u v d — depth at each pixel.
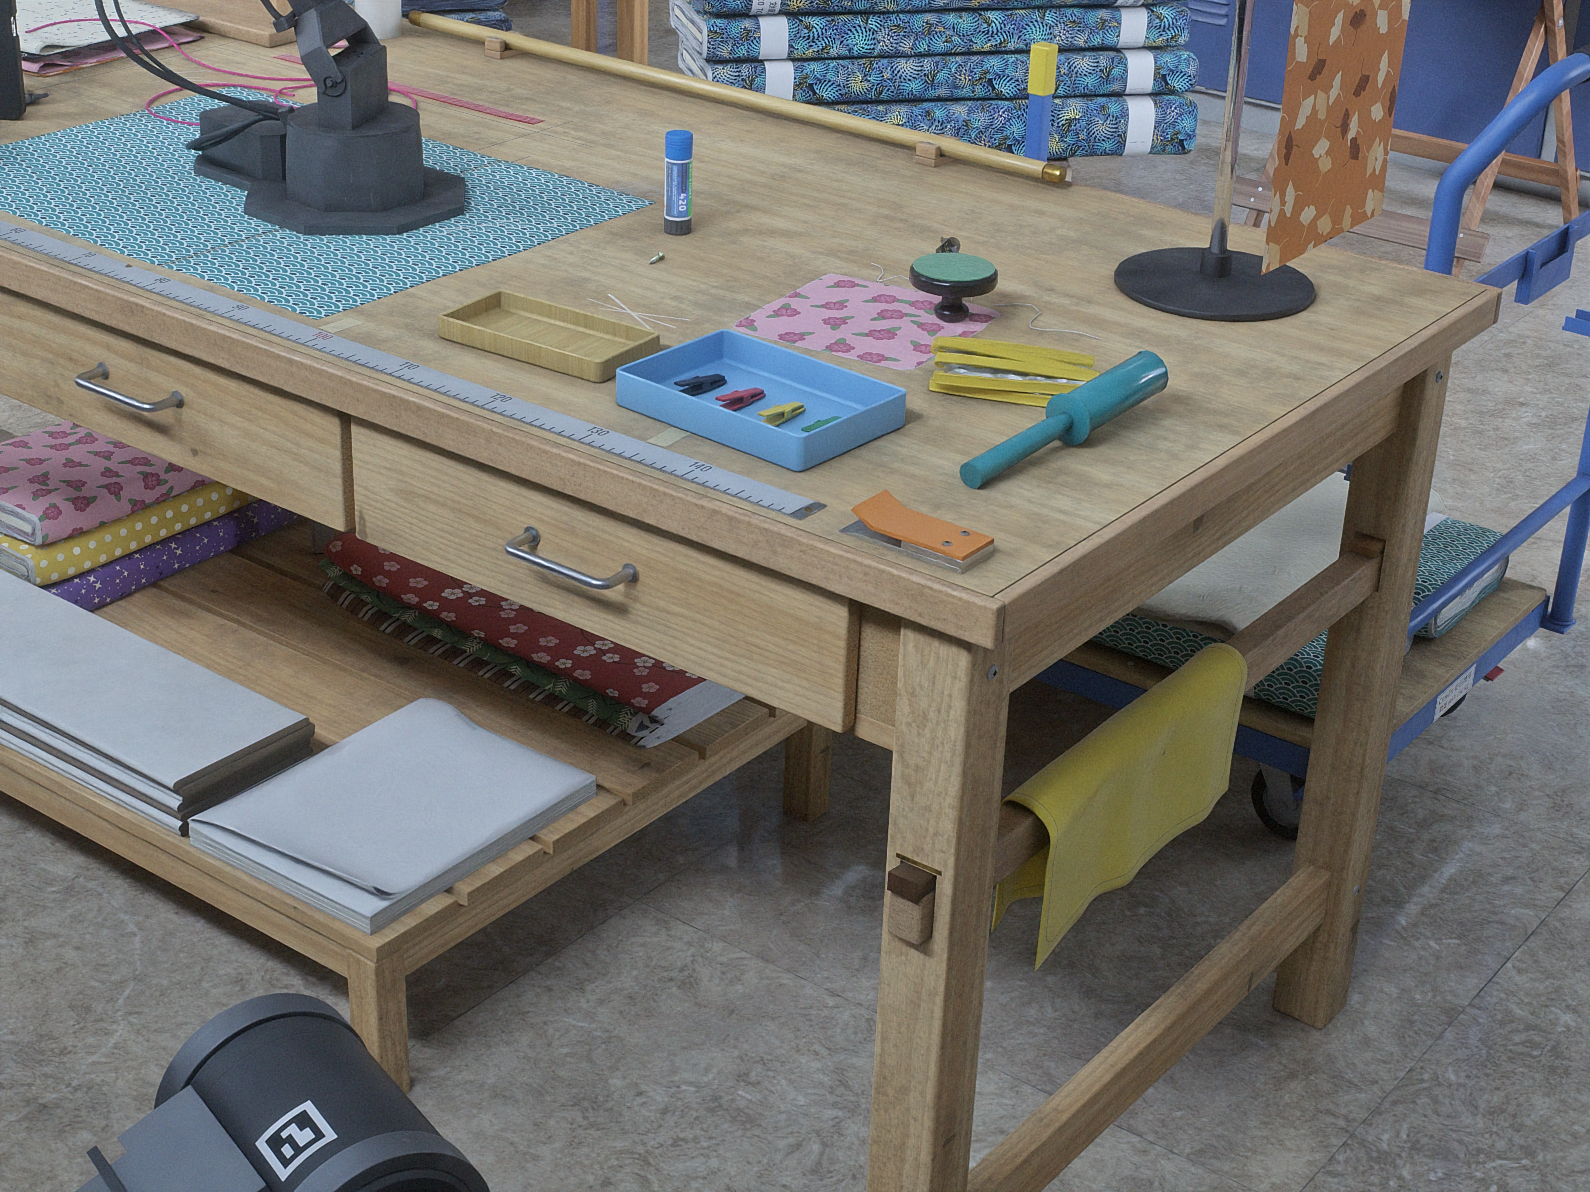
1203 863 2.887
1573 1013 2.647
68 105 2.649
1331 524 3.049
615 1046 2.541
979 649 1.737
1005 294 2.222
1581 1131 2.470
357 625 2.928
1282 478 2.128
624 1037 2.555
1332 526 3.043
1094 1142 2.431
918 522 1.756
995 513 1.808
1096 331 2.148
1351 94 2.132
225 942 2.677
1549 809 3.020
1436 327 2.188
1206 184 5.230
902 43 3.629
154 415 2.207
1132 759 2.023
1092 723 3.170
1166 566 1.992
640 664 2.784
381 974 2.370
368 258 2.247
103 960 2.639
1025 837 1.924
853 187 2.485
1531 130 5.142
